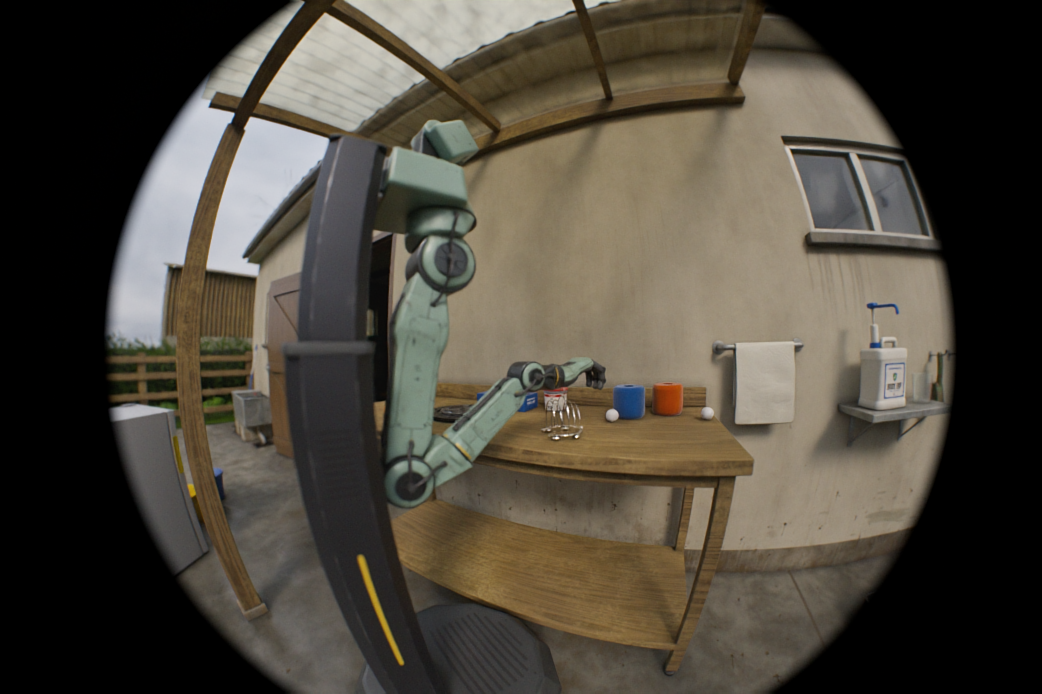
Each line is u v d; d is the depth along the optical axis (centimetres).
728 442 56.4
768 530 84.4
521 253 135.5
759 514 87.2
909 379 57.0
